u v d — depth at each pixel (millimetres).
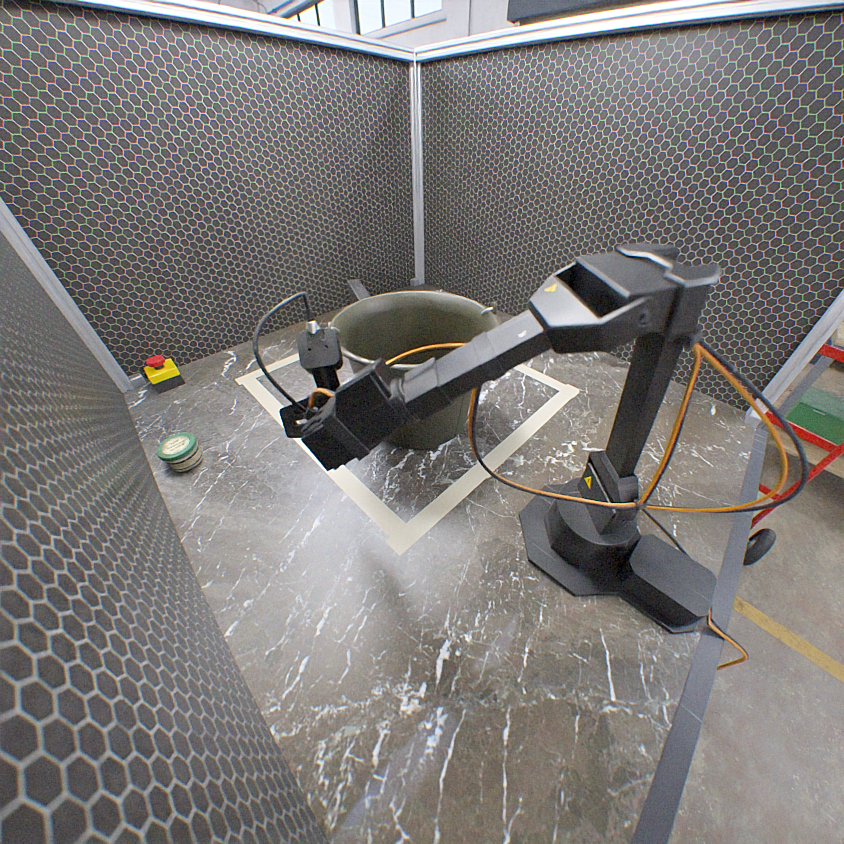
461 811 301
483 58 821
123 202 661
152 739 179
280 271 989
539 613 449
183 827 156
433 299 715
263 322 320
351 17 4856
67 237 624
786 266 625
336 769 322
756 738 921
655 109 647
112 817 127
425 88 974
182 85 637
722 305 737
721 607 453
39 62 497
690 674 391
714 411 802
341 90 854
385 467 646
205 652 328
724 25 524
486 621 441
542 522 550
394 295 707
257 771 260
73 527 245
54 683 145
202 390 822
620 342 230
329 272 1111
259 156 801
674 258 261
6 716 116
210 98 678
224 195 790
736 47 528
